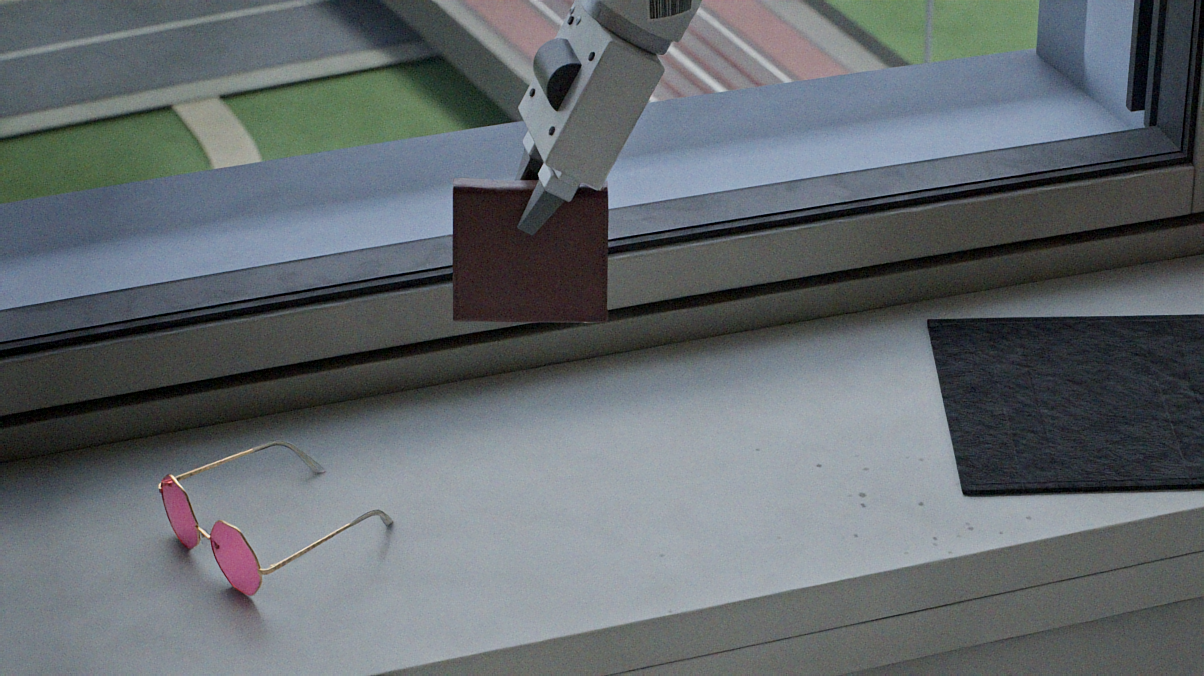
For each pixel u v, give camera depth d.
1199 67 2.284
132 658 1.858
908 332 2.245
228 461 2.006
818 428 2.123
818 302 2.252
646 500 2.036
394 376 2.139
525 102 1.851
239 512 2.004
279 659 1.864
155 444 2.073
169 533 1.979
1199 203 2.345
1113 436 2.121
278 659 1.864
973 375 2.186
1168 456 2.101
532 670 1.902
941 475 2.077
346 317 2.099
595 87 1.765
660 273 2.184
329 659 1.867
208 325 2.060
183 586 1.928
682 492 2.046
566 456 2.080
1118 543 2.042
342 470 2.054
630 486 2.050
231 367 2.083
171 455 2.062
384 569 1.954
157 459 2.057
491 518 2.010
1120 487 2.067
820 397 2.160
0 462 2.047
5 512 1.993
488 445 2.088
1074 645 2.105
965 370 2.192
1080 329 2.250
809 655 1.987
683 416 2.131
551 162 1.779
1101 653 2.120
